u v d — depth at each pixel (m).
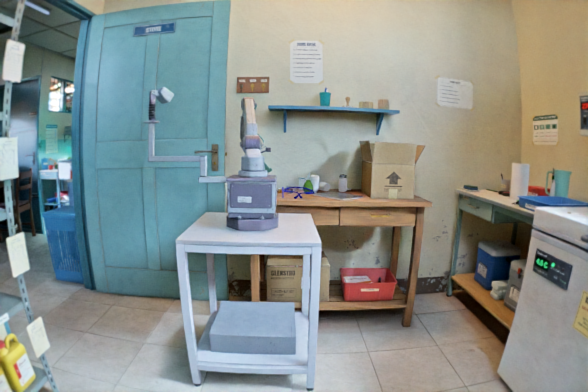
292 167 2.272
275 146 2.250
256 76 2.178
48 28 3.541
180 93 2.075
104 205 2.147
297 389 1.398
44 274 2.408
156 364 1.500
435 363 1.538
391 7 2.108
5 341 0.908
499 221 1.793
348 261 2.376
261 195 1.423
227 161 2.260
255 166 1.447
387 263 2.383
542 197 1.556
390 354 1.664
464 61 2.169
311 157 2.264
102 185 2.126
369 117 2.229
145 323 1.899
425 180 2.297
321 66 2.172
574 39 1.479
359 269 2.213
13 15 2.763
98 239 2.171
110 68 2.007
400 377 1.454
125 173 2.126
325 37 2.142
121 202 2.153
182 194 2.175
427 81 2.193
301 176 2.282
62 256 2.468
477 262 2.176
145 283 2.241
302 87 2.194
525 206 1.481
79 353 1.458
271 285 1.977
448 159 2.277
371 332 1.910
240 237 1.323
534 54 1.950
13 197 3.396
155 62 2.021
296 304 1.960
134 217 2.175
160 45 2.013
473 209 2.037
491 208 1.812
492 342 1.654
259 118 2.221
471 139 2.257
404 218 1.847
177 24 1.998
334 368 1.563
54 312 1.826
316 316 1.321
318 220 1.845
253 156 1.442
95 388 1.216
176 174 2.153
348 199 1.838
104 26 1.944
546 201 1.559
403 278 2.404
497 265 1.965
